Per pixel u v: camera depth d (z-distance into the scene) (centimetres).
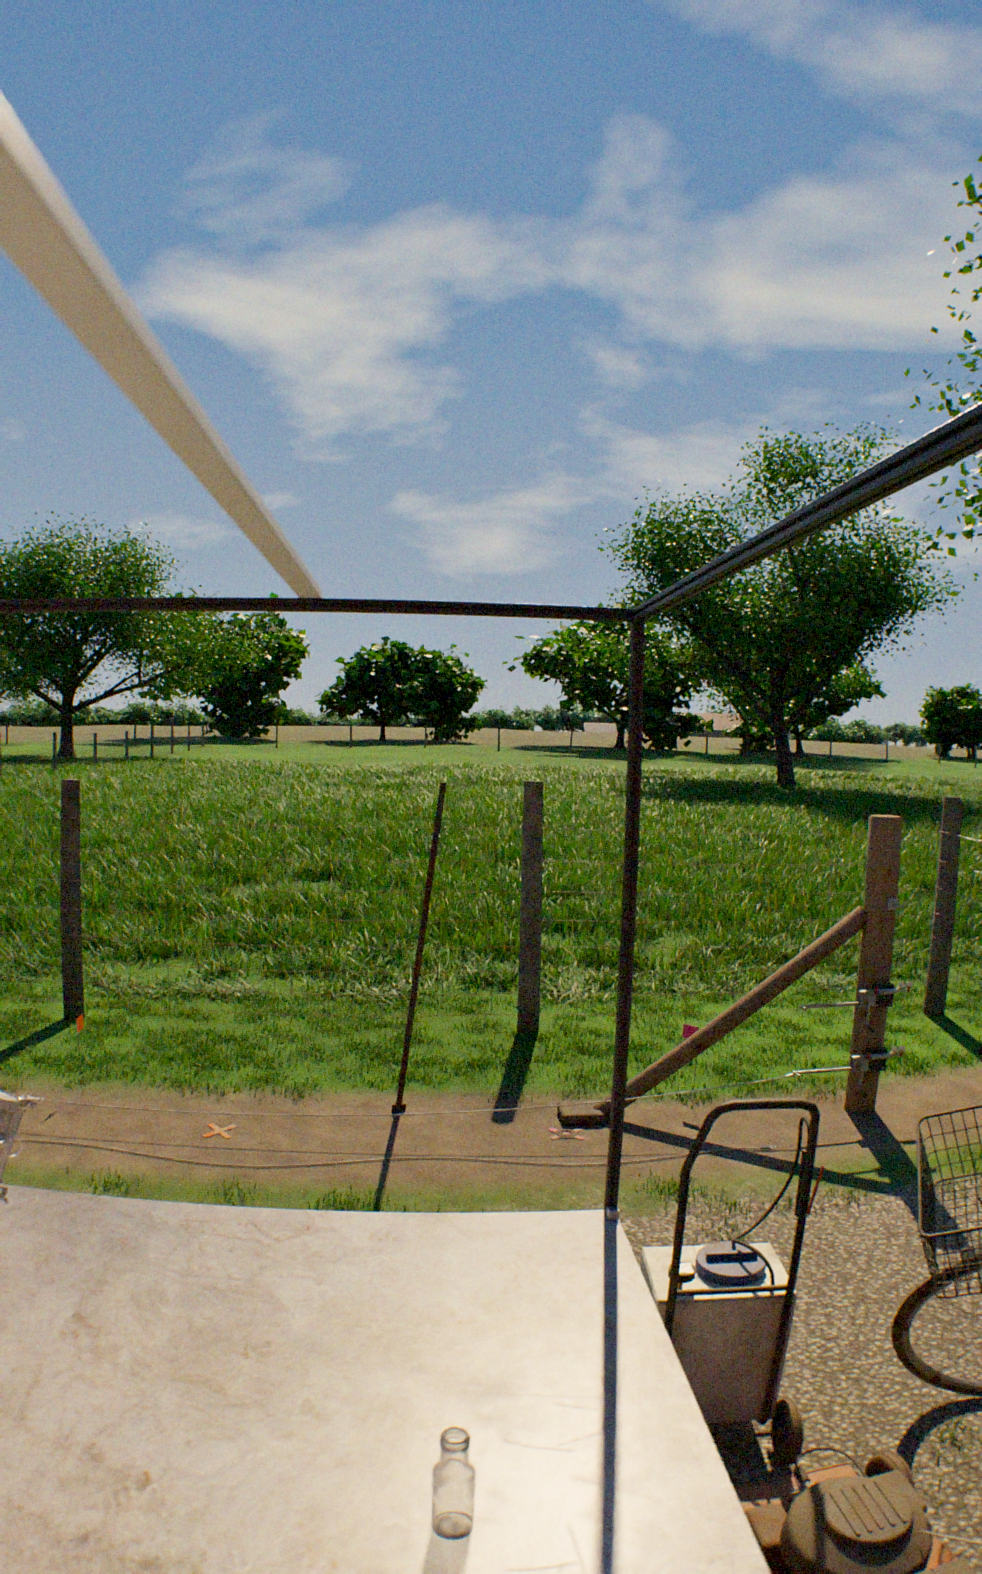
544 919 810.8
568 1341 113.8
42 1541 68.0
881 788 3078.0
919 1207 157.9
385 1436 93.0
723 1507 79.9
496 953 700.6
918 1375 189.7
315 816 1481.8
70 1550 67.7
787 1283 175.7
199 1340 109.2
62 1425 87.3
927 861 1122.7
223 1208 147.7
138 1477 81.0
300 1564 71.2
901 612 2757.8
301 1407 97.4
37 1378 95.3
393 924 756.9
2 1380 93.3
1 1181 105.3
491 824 1559.4
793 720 2995.0
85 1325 108.7
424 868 1050.8
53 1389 93.8
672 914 828.2
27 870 930.4
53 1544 68.0
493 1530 77.9
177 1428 90.6
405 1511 80.4
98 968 596.1
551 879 962.2
